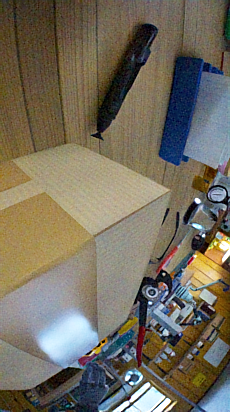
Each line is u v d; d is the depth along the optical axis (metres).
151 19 0.112
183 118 0.184
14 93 0.091
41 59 0.088
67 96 0.114
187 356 2.057
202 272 3.295
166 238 0.449
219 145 0.179
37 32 0.076
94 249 0.067
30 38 0.076
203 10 0.135
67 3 0.072
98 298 0.103
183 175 0.320
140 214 0.081
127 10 0.096
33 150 0.120
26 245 0.060
